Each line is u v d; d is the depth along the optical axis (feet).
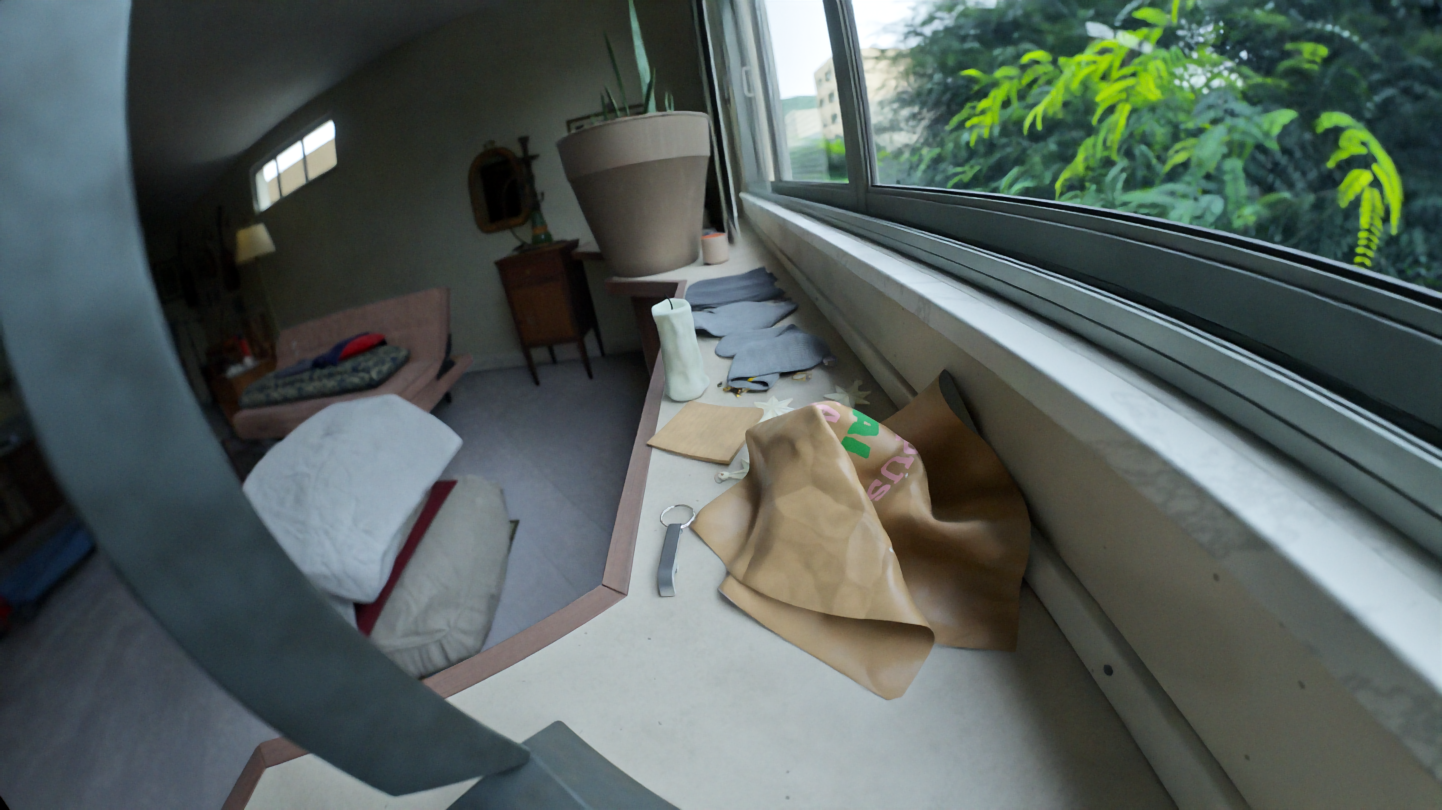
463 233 7.386
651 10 6.577
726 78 6.658
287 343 5.403
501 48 6.430
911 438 0.890
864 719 0.372
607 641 0.564
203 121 3.102
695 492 1.001
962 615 0.508
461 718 0.196
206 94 2.612
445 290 6.554
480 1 5.788
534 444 5.241
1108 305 0.472
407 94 6.366
